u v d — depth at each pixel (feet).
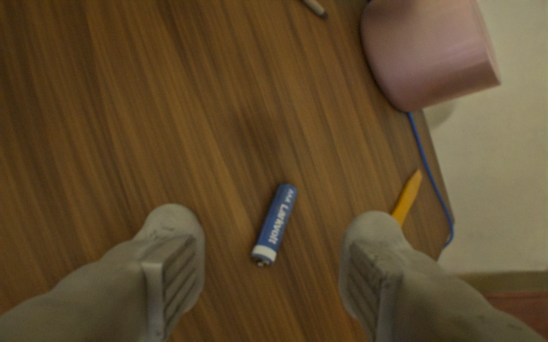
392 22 0.881
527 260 1.367
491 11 1.201
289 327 0.531
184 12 0.501
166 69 0.458
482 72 0.817
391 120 1.024
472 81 0.855
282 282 0.540
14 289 0.282
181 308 0.297
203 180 0.468
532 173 1.273
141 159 0.406
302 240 0.598
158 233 0.323
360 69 0.932
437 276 0.251
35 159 0.319
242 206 0.511
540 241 1.312
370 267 0.276
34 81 0.329
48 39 0.346
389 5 0.901
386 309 0.251
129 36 0.424
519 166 1.299
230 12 0.579
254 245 0.513
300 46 0.724
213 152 0.491
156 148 0.424
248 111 0.562
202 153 0.476
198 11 0.523
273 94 0.620
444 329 0.182
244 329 0.466
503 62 1.231
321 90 0.749
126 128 0.399
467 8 0.746
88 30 0.384
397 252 0.310
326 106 0.751
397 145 1.018
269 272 0.524
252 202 0.528
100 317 0.188
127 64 0.415
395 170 0.968
